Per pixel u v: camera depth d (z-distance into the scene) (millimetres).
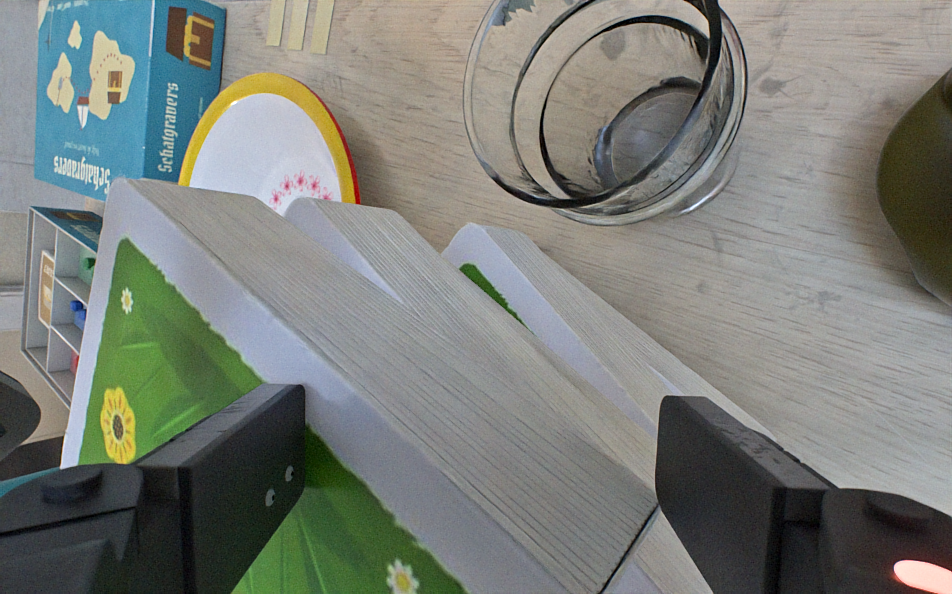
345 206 162
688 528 80
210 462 63
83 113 484
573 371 188
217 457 64
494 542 72
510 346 147
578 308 211
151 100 413
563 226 274
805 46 210
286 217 159
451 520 77
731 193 227
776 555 58
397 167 339
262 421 77
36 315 612
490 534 73
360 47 354
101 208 611
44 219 587
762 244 221
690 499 79
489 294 210
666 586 100
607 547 76
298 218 156
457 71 309
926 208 161
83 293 527
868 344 202
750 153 222
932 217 160
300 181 389
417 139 329
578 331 192
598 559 73
